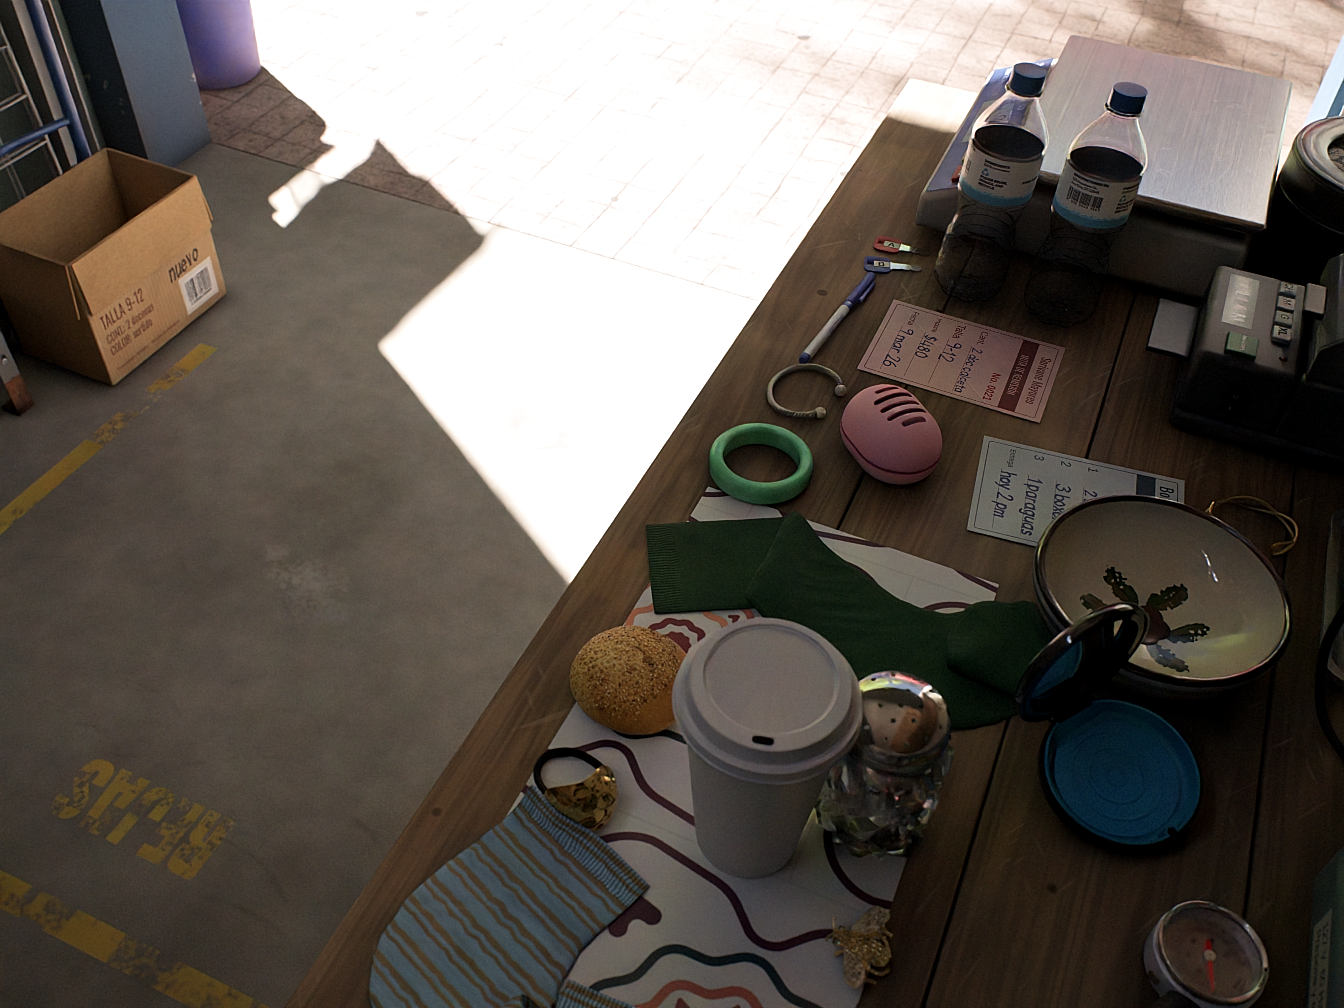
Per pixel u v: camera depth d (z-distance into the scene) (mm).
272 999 1480
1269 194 1012
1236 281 954
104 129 2722
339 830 1642
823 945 641
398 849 672
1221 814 707
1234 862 685
